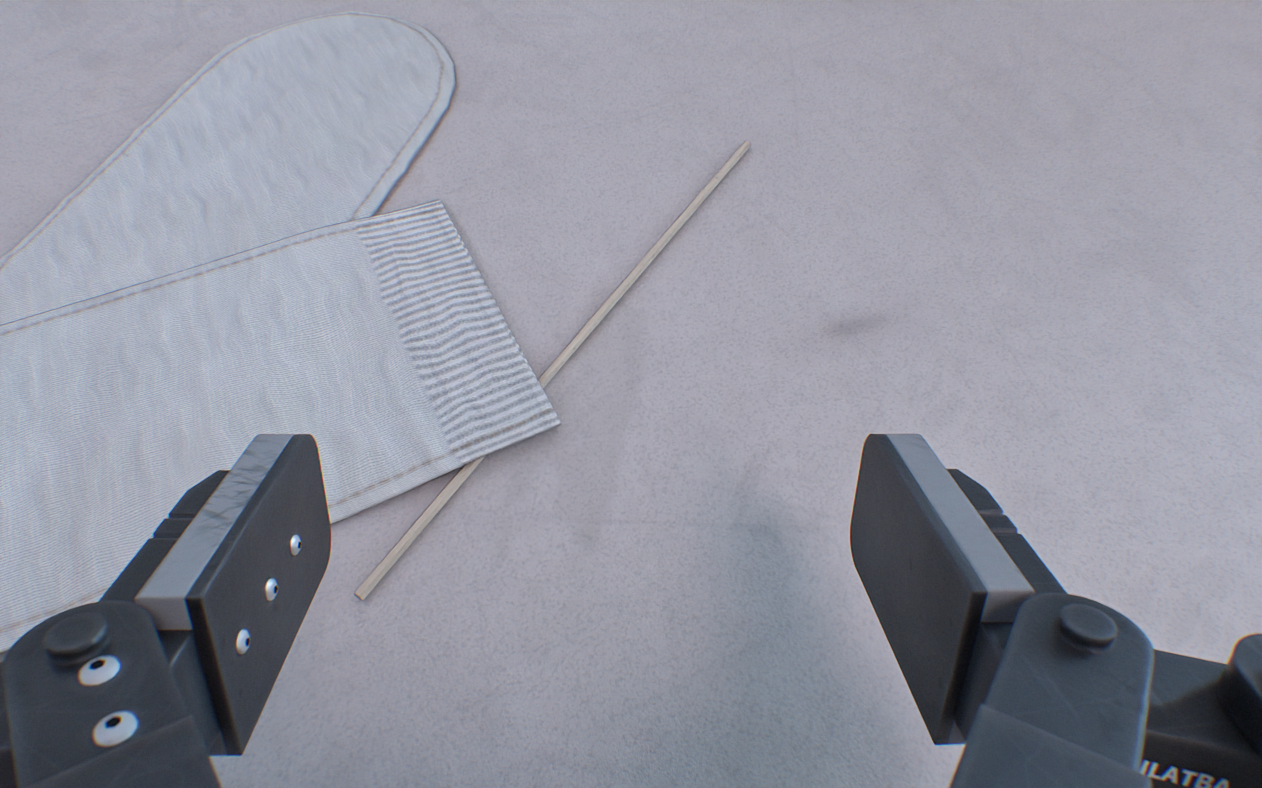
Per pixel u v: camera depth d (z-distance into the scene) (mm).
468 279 187
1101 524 159
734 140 224
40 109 221
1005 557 90
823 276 195
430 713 134
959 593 88
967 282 196
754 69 244
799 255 199
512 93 232
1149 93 246
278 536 102
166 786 55
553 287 190
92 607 78
